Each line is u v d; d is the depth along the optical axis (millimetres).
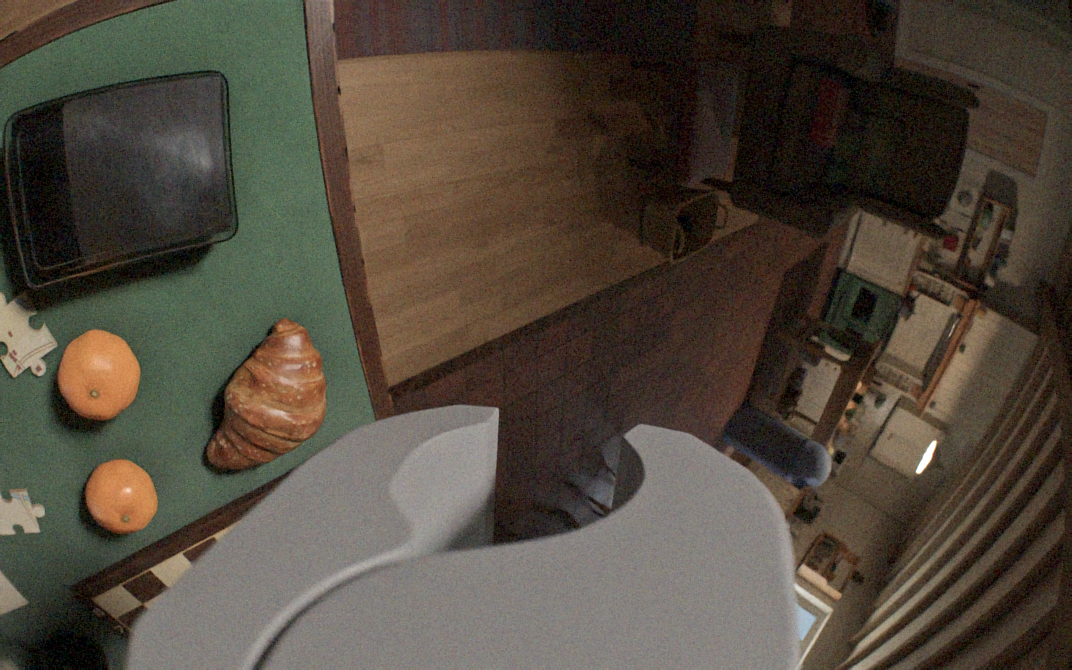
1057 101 2411
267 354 322
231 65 236
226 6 213
